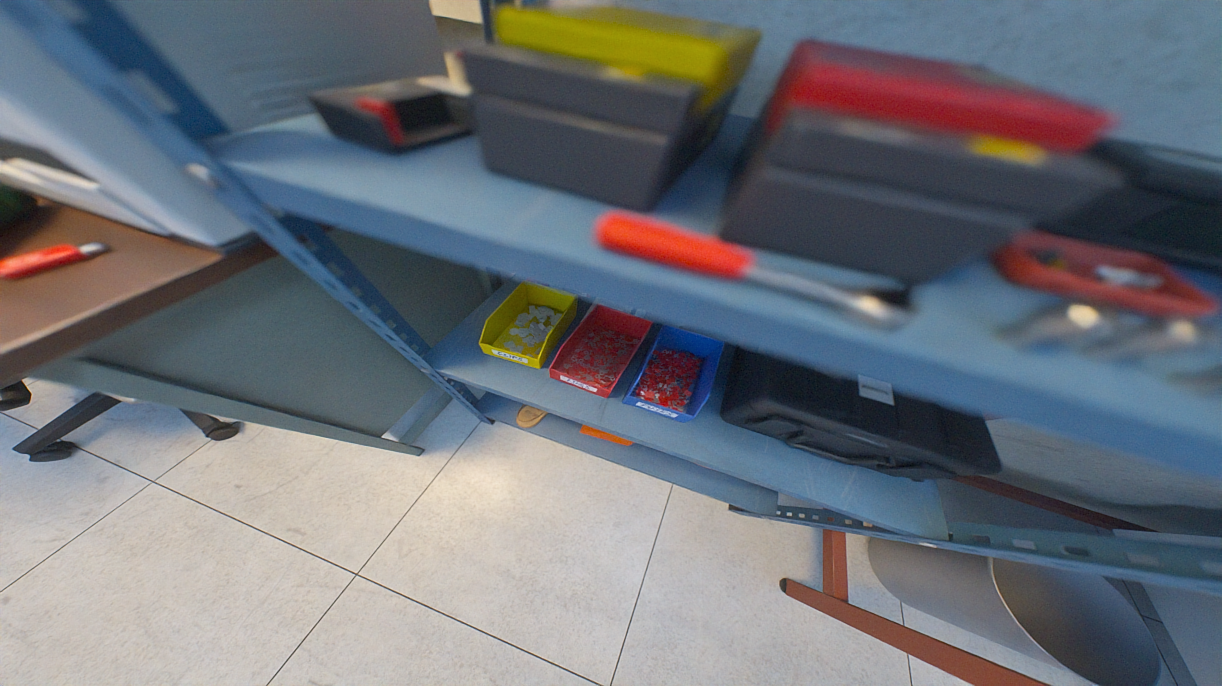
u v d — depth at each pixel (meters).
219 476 0.748
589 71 0.122
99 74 0.131
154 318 0.253
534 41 0.143
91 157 0.173
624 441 0.730
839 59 0.129
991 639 0.563
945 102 0.111
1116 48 0.226
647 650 0.626
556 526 0.748
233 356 0.338
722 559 0.737
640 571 0.707
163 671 0.551
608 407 0.452
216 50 0.191
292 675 0.562
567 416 0.448
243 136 0.185
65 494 0.698
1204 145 0.251
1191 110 0.239
